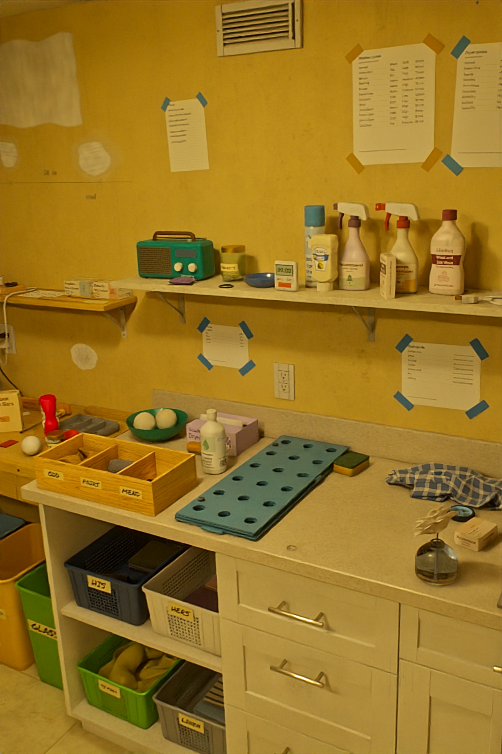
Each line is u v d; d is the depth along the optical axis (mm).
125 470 1940
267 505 1869
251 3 1964
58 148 2458
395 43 1826
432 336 1988
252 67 2033
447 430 2042
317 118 1980
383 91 1871
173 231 2195
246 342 2294
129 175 2343
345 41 1886
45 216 2572
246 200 2157
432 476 1918
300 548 1682
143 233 2379
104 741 2347
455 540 1673
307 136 2008
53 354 2745
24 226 2636
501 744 1482
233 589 1789
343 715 1736
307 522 1797
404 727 1645
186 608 1969
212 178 2194
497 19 1698
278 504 1840
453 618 1504
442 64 1785
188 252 2145
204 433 2051
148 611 2143
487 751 1562
